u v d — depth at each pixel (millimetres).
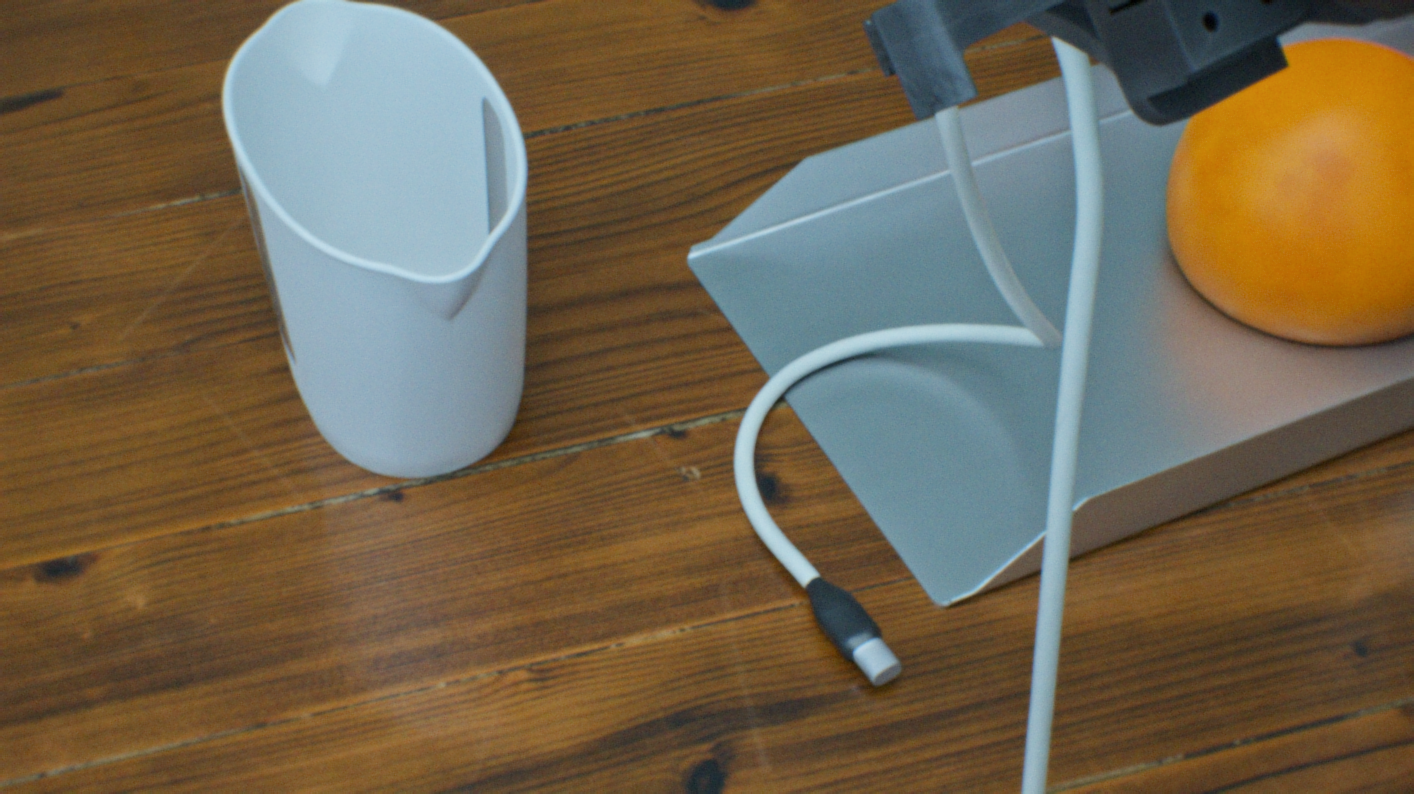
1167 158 840
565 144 858
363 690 685
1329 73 757
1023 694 677
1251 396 756
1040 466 737
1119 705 673
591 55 895
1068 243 810
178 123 873
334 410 729
